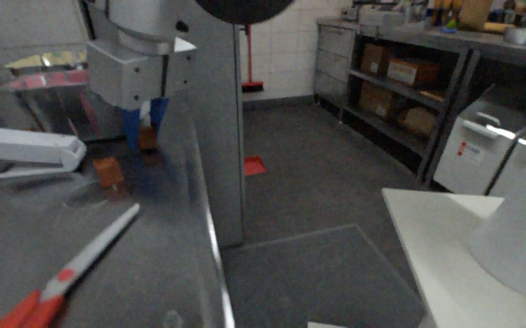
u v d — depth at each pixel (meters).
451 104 1.564
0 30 0.718
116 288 0.215
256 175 1.947
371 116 2.342
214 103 0.992
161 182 0.339
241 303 1.136
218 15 0.212
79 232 0.268
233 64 0.937
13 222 0.282
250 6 0.195
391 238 1.425
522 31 1.214
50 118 0.393
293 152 2.231
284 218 1.571
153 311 0.199
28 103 0.377
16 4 0.699
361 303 1.125
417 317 1.070
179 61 0.346
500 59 1.271
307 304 1.127
